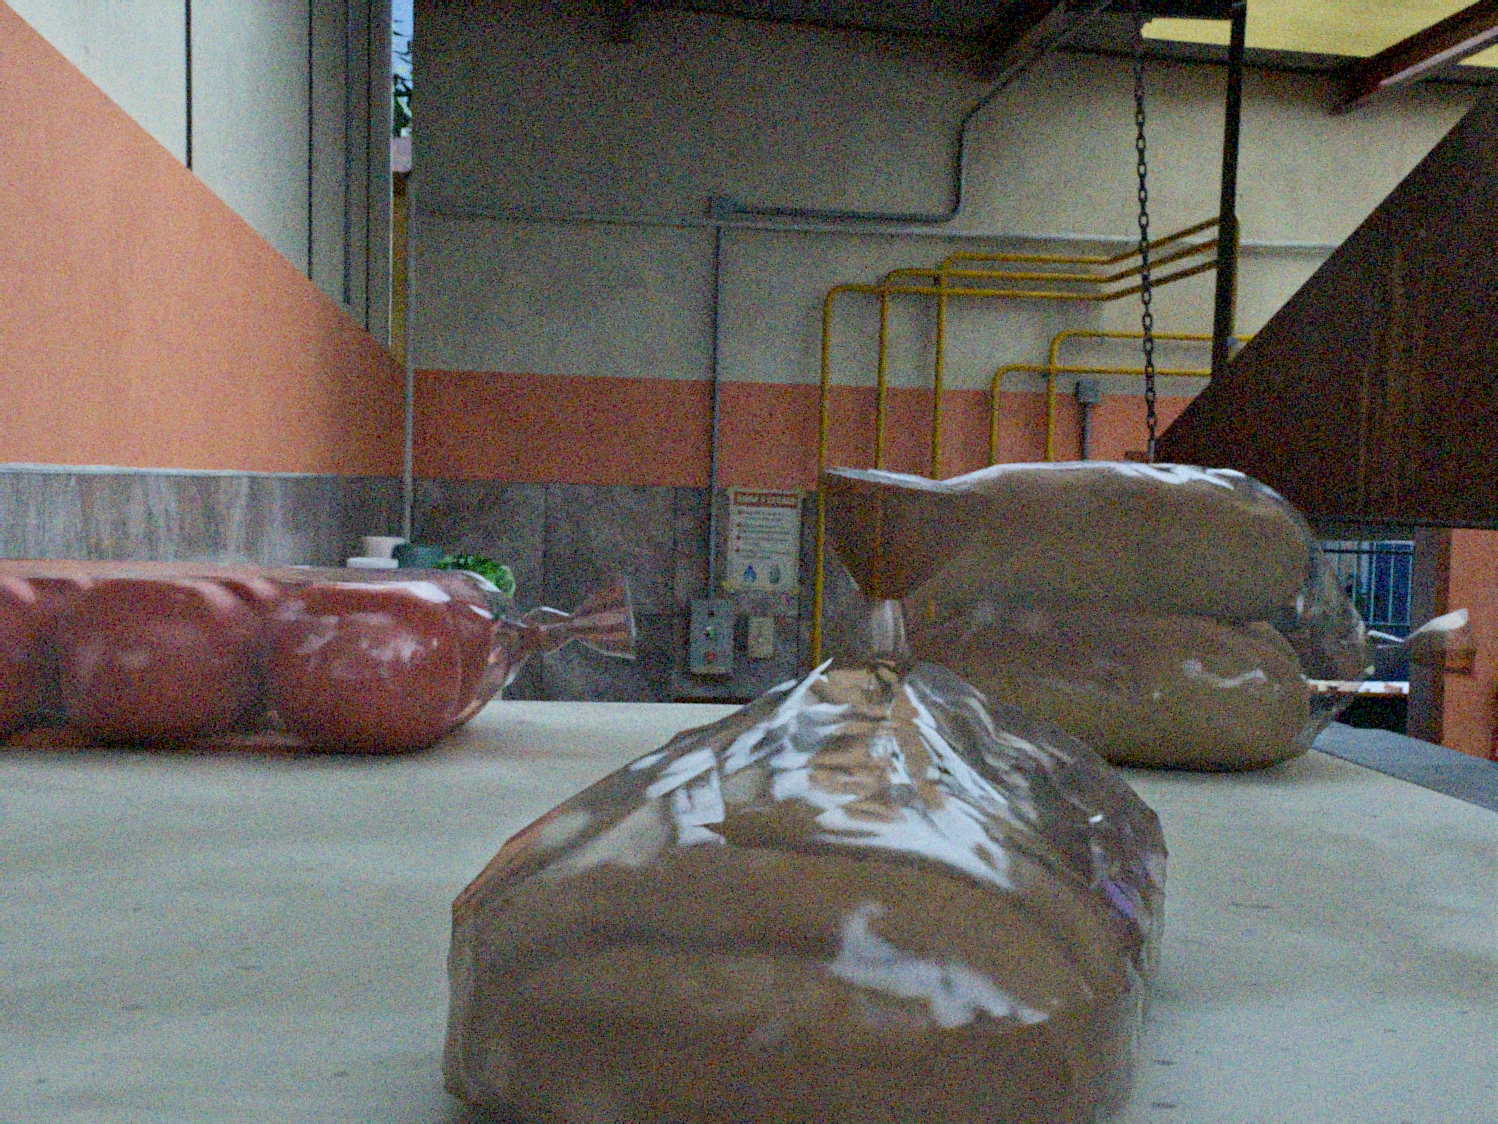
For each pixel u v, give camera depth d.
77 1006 0.314
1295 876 0.451
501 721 0.687
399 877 0.416
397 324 6.810
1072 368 5.504
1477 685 5.720
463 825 0.480
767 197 5.429
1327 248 5.574
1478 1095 0.291
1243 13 4.532
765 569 5.478
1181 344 5.576
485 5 5.322
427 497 5.369
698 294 5.421
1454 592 5.699
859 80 5.440
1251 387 2.965
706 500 5.452
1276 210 5.586
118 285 1.639
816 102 5.431
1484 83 5.630
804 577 5.493
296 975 0.334
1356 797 0.576
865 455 5.494
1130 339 5.560
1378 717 11.088
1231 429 3.042
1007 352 5.524
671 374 5.424
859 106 5.444
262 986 0.327
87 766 0.561
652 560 5.444
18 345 1.330
